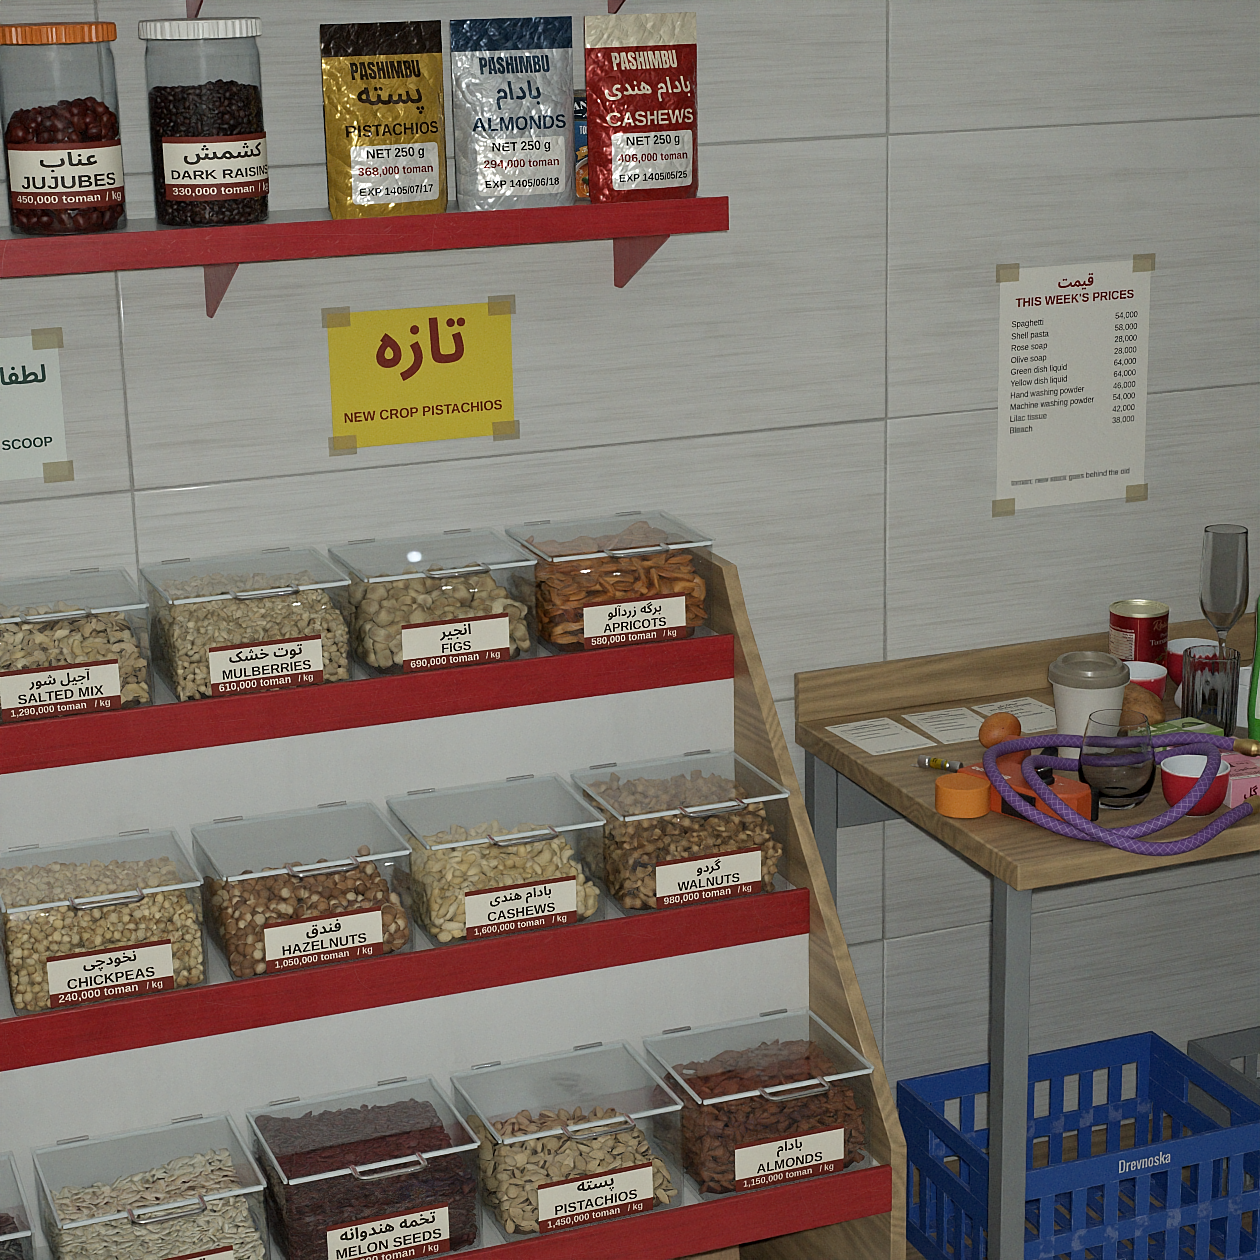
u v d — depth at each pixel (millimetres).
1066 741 2844
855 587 3060
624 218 2633
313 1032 2493
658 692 2760
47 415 2654
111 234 2446
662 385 2903
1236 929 3396
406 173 2569
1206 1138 2913
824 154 2907
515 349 2828
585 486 2899
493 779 2713
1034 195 3019
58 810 2546
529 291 2817
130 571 2730
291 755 2623
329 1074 2510
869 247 2956
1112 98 3026
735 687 2788
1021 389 3074
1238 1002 3427
